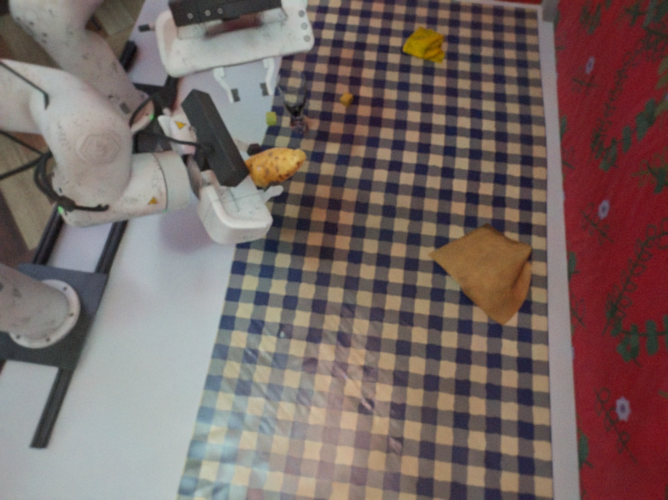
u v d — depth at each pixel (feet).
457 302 2.689
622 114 2.376
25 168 1.403
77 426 2.431
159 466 2.355
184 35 1.788
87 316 2.577
